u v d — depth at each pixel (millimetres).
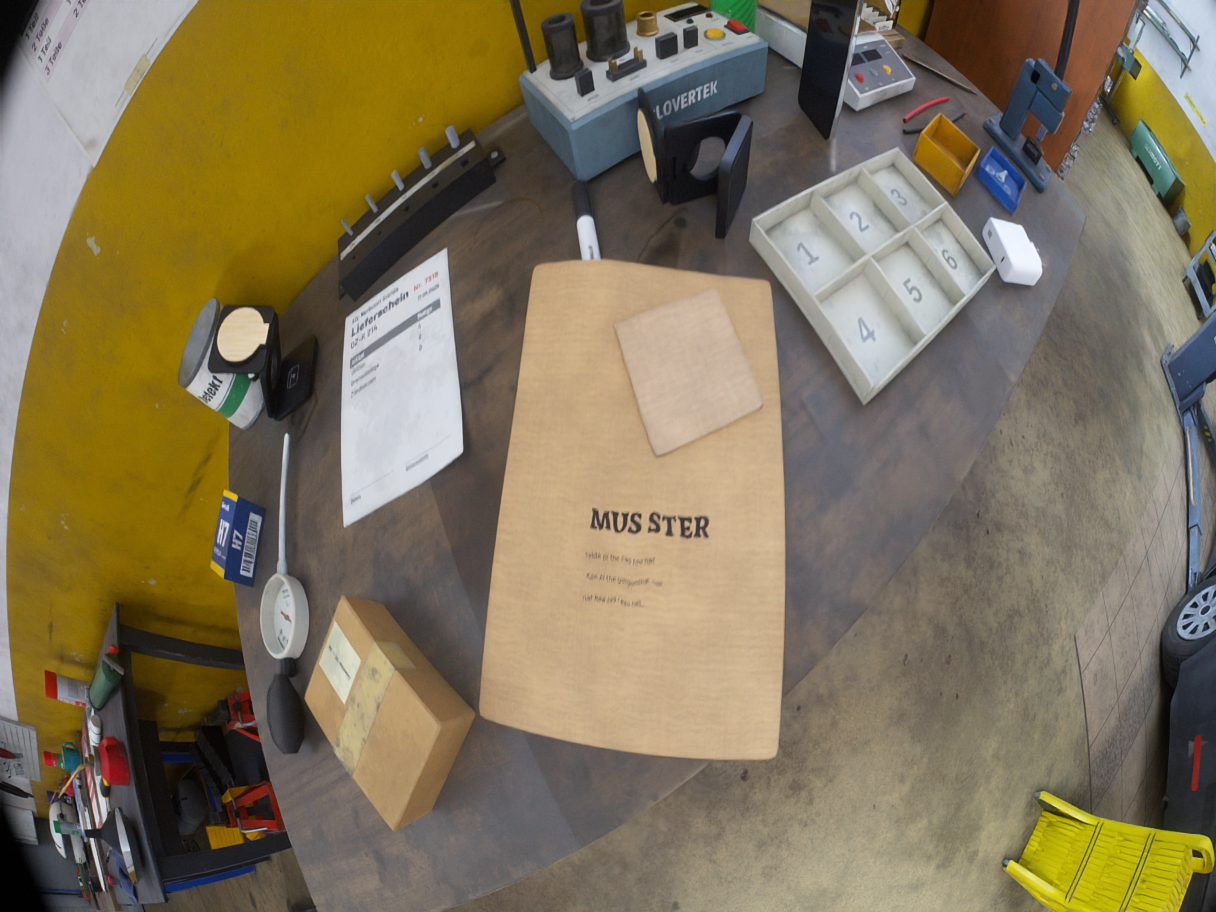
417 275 378
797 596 248
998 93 591
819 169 363
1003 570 931
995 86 588
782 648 235
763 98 411
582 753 233
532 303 323
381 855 211
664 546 265
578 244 359
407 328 357
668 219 357
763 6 428
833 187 337
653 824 887
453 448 302
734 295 316
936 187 347
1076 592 826
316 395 354
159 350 280
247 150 263
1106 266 1207
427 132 424
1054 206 331
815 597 246
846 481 266
